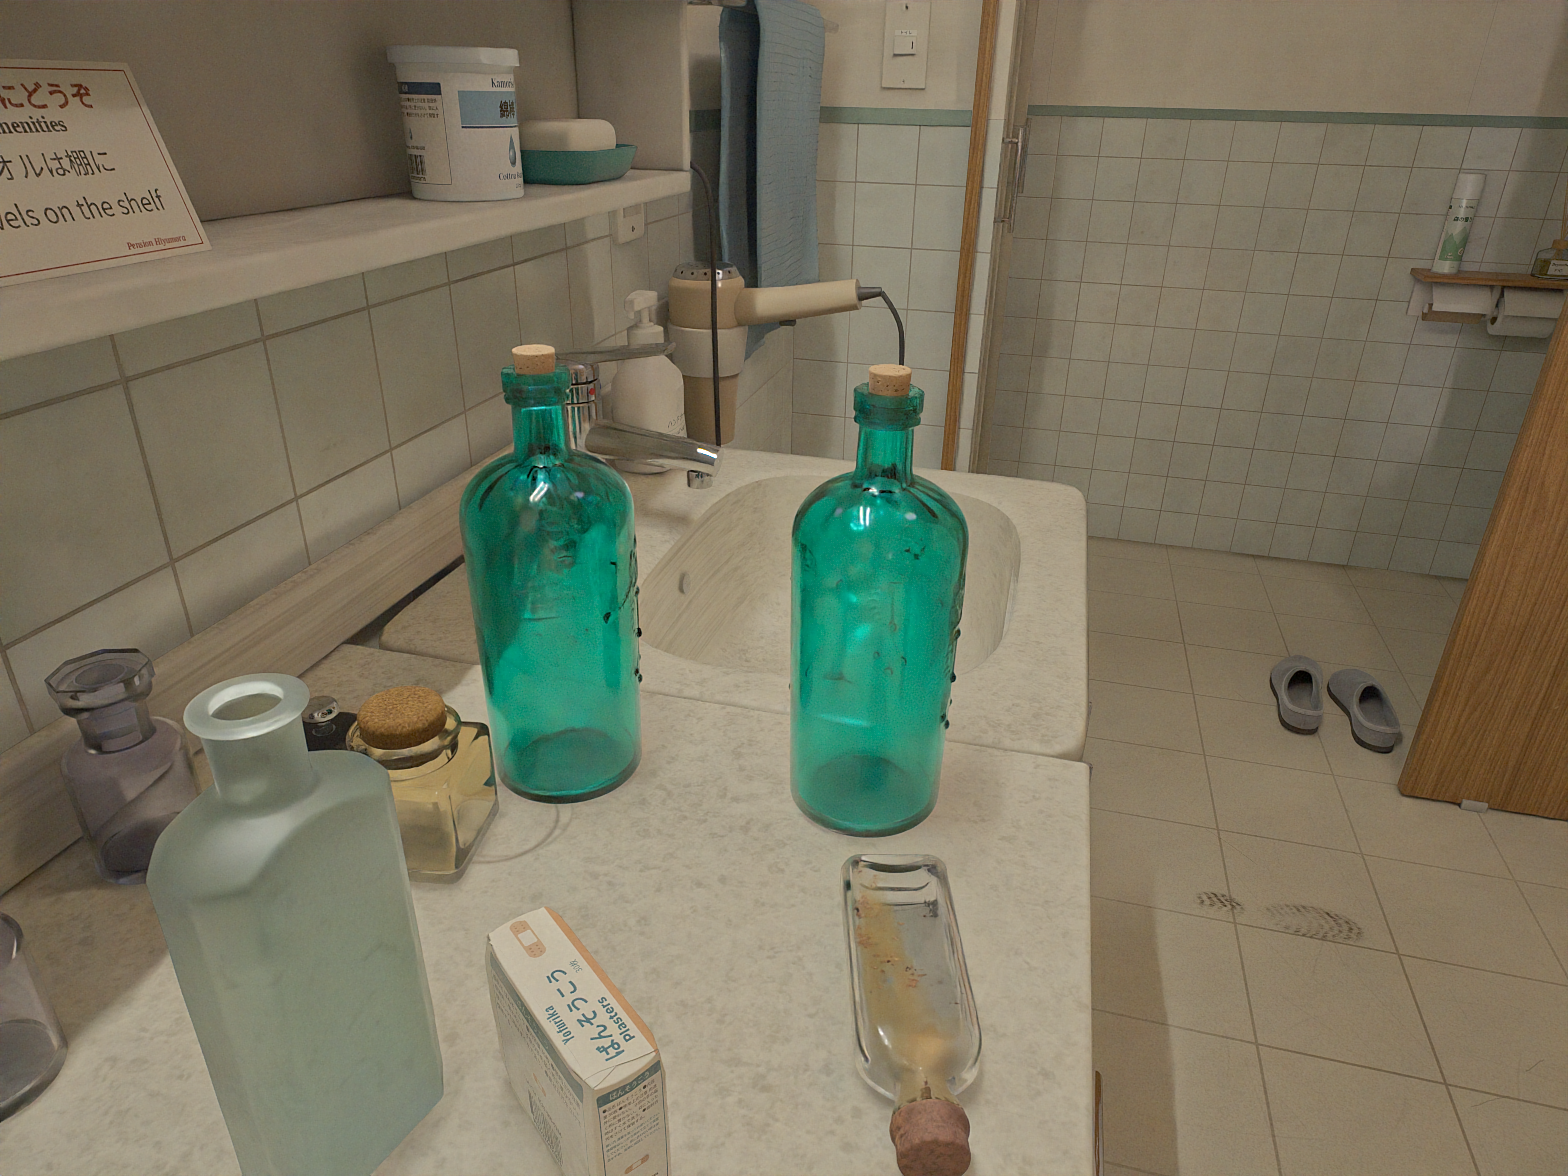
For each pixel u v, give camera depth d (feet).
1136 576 8.793
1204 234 8.270
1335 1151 4.023
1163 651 7.616
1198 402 8.827
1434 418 8.407
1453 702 5.748
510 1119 1.211
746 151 4.266
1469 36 7.307
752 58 4.134
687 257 4.113
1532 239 7.720
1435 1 7.273
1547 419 5.036
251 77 1.778
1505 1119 4.164
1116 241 8.458
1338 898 5.297
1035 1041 1.325
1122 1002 4.664
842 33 5.230
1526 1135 4.101
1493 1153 4.028
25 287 1.170
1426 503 8.699
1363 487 8.775
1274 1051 4.440
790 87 4.136
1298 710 6.610
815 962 1.438
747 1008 1.364
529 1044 1.113
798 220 4.522
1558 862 5.581
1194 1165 3.959
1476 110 7.476
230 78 1.735
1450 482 8.581
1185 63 7.813
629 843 1.656
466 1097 1.237
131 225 1.333
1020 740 1.940
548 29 2.727
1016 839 1.683
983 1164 1.172
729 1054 1.299
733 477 3.215
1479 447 8.413
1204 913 5.182
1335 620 8.122
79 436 1.609
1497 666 5.602
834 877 1.594
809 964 1.434
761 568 3.320
